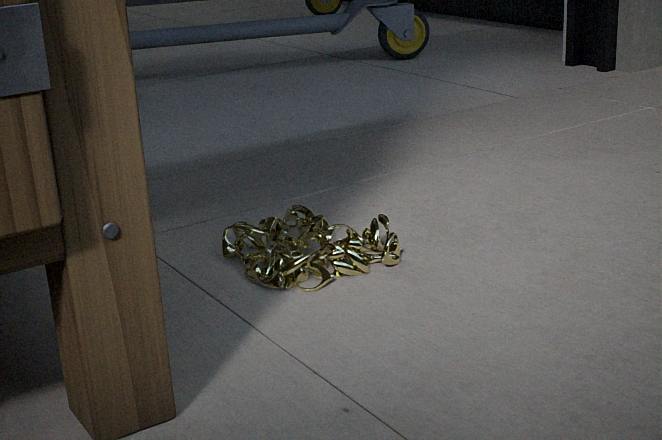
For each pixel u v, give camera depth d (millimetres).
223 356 540
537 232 698
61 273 436
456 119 1027
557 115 1022
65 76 399
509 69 1269
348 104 1120
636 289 596
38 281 657
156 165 916
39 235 414
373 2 1323
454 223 725
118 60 411
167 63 1440
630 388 484
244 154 937
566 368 507
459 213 745
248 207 784
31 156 384
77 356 447
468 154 899
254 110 1115
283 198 802
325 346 545
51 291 461
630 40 1200
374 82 1231
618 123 979
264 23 1296
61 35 394
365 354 534
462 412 471
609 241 674
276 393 498
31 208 390
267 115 1088
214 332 569
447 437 451
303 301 605
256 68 1365
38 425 479
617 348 525
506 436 449
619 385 488
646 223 704
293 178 854
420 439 451
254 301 608
